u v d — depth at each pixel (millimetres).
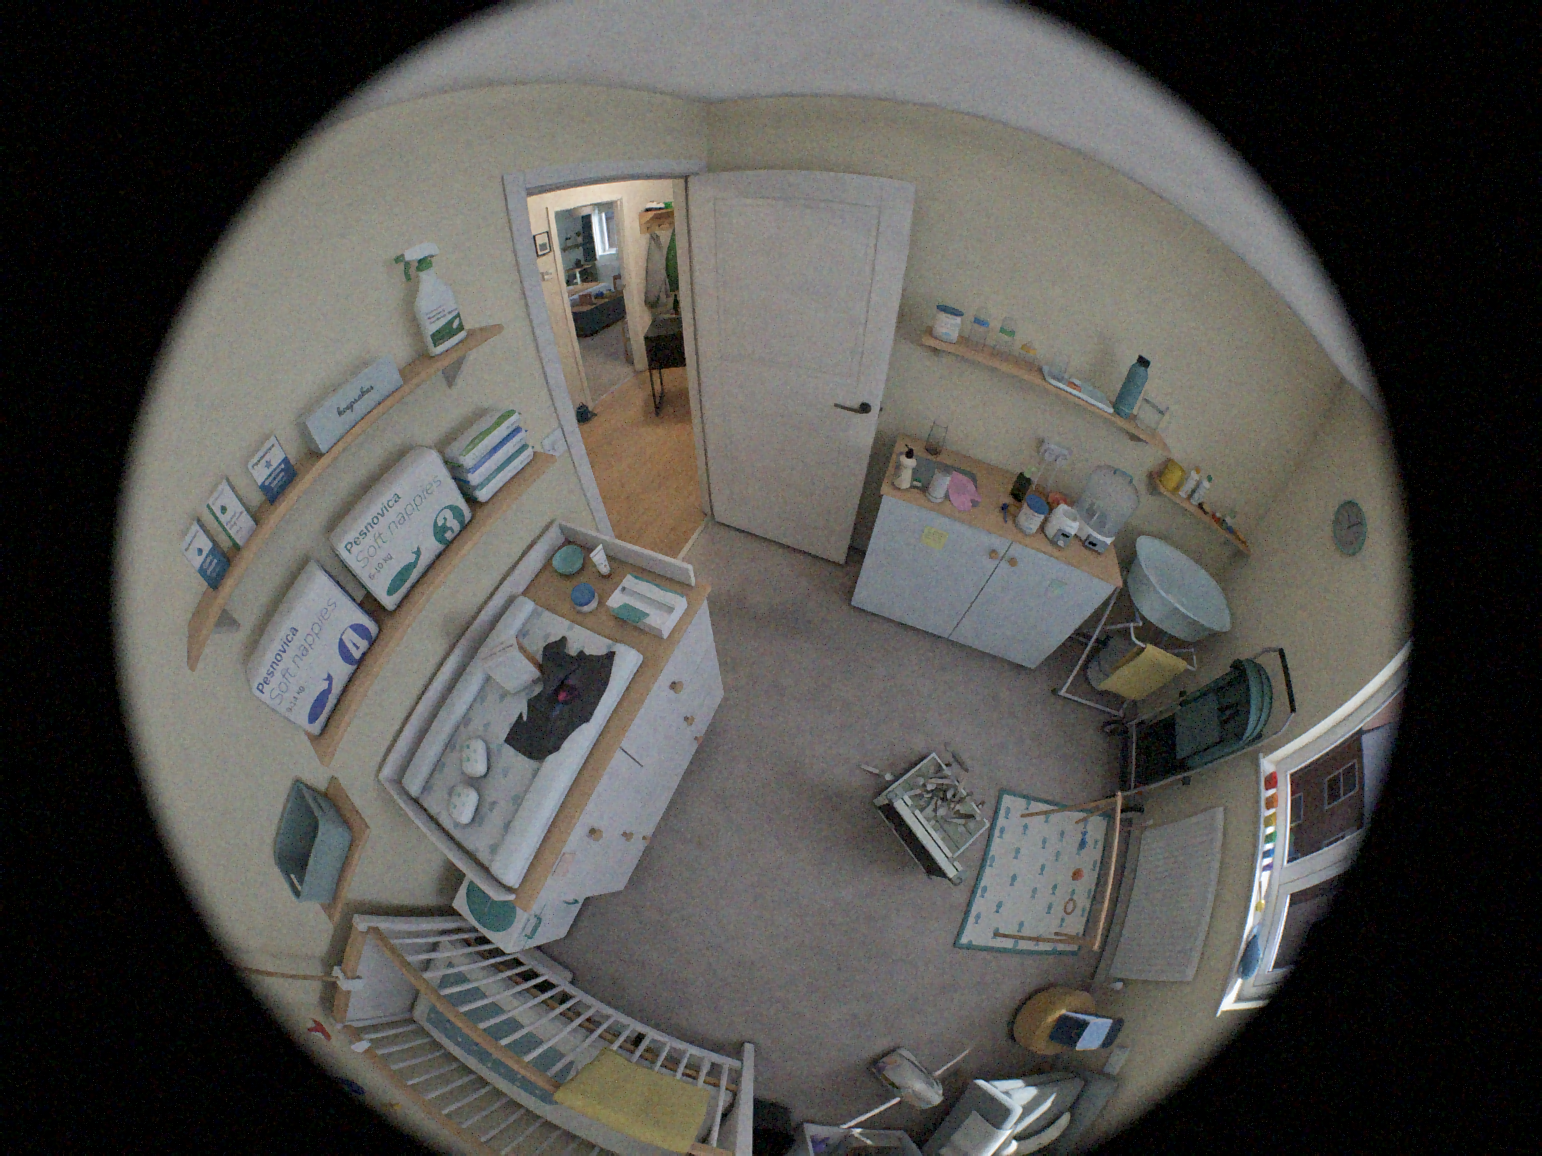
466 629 1013
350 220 217
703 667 1420
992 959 1119
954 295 1172
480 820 742
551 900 772
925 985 1092
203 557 175
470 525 759
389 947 473
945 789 1528
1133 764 1385
